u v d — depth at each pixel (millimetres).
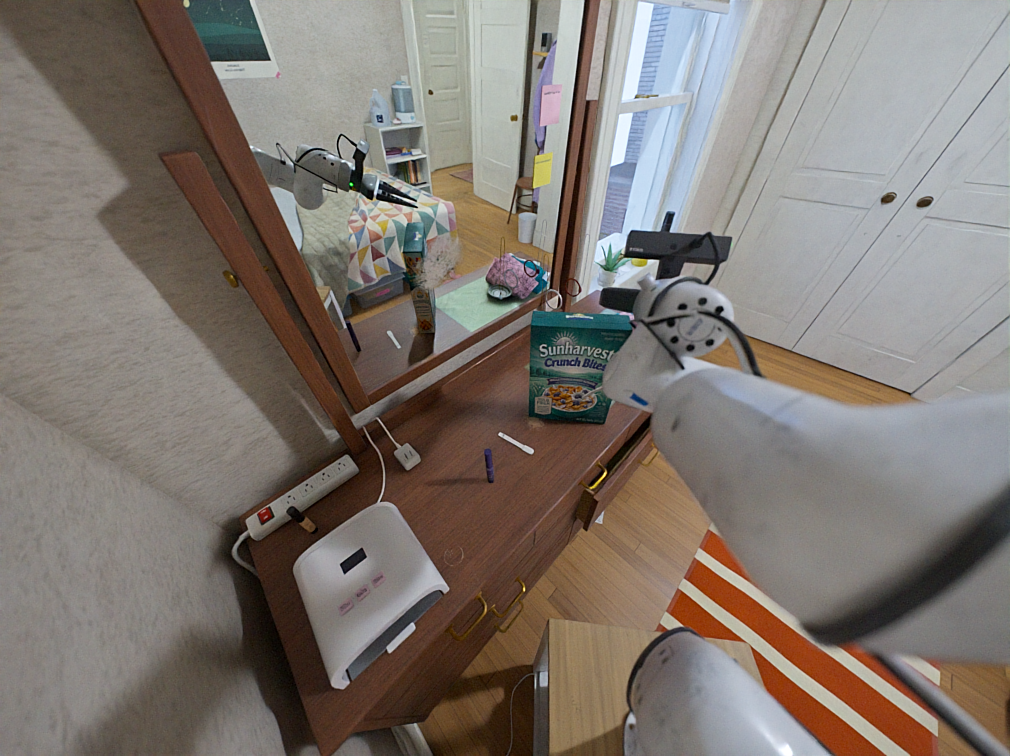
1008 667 1062
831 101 1604
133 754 298
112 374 483
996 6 1220
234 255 441
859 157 1626
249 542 648
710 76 1362
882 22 1400
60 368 444
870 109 1533
